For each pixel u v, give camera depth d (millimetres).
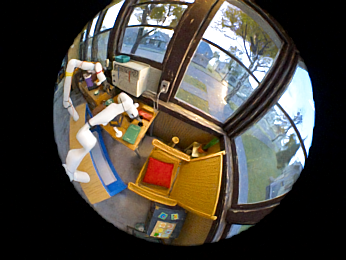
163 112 989
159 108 933
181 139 1328
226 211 230
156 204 450
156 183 595
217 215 243
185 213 401
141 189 408
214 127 931
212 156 597
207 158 633
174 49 497
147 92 865
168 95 806
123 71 580
